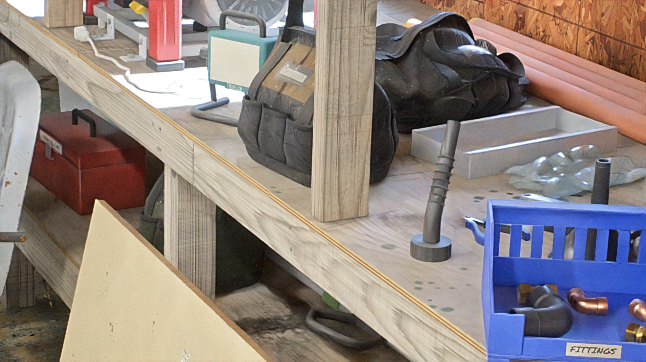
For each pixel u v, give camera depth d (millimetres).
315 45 2702
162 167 4507
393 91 2947
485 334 2087
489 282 2062
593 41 3535
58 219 4059
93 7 3791
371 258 2362
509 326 1998
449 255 2370
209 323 3054
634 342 1997
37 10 3946
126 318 3415
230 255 3583
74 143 4126
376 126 2659
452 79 2976
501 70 3014
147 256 3353
